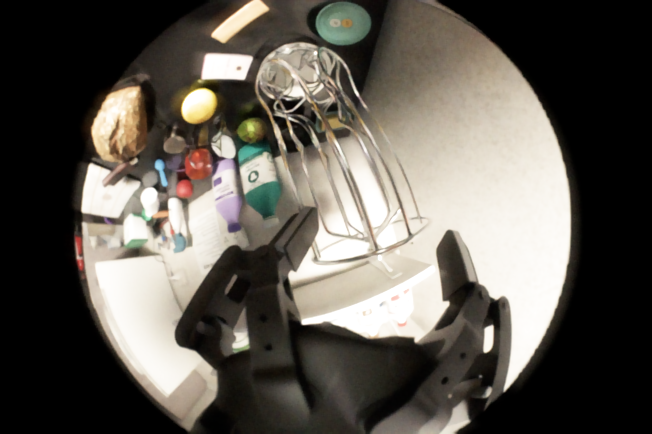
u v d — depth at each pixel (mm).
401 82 163
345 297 304
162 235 450
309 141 377
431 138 185
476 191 131
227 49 68
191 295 473
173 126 145
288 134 368
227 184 362
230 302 50
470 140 107
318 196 500
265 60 123
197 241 486
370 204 500
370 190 502
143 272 293
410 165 283
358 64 177
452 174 173
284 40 94
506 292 68
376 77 212
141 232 269
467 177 142
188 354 302
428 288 329
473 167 123
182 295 471
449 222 215
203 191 474
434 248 282
